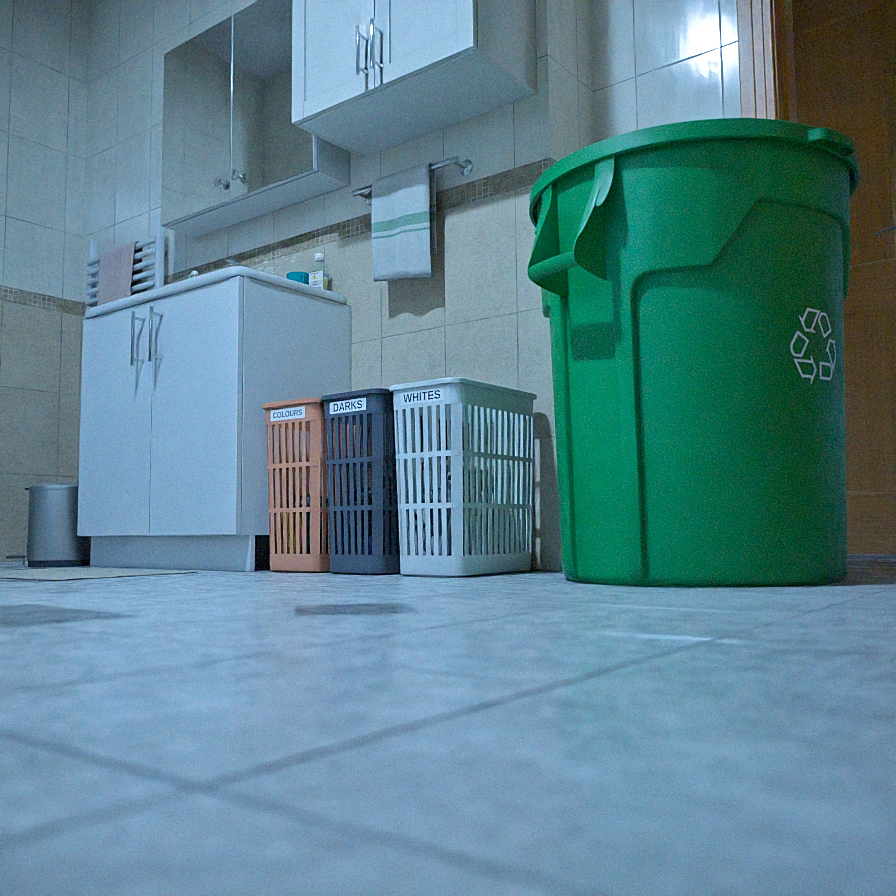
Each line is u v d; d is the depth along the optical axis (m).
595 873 0.281
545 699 0.567
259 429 2.449
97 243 3.622
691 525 1.594
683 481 1.603
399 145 2.698
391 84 2.342
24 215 3.612
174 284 2.589
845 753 0.425
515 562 2.174
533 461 2.326
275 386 2.506
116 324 2.788
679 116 2.414
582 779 0.386
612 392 1.685
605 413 1.697
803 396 1.623
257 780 0.390
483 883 0.274
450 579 1.931
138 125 3.603
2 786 0.385
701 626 0.973
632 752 0.431
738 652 0.770
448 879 0.277
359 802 0.357
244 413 2.410
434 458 2.033
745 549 1.578
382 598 1.415
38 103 3.691
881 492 2.948
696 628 0.954
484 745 0.449
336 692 0.599
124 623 1.068
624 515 1.659
